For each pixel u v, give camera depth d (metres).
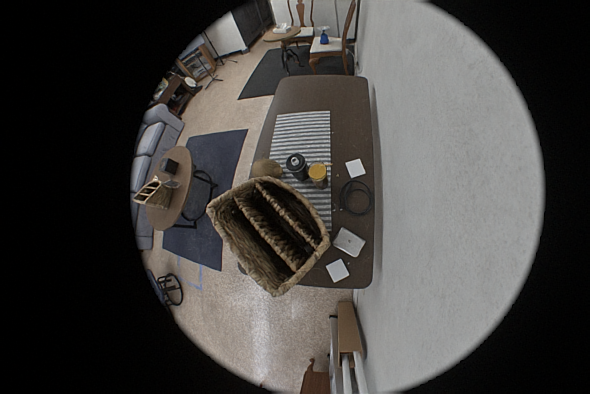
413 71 0.330
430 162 0.293
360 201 0.615
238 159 1.470
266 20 2.263
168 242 1.192
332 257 0.557
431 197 0.287
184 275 1.112
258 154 0.674
